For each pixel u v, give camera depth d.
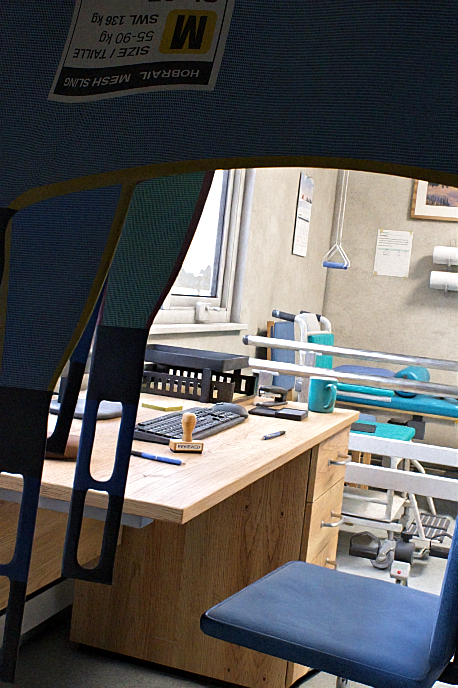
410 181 5.354
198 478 1.500
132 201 1.101
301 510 2.246
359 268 5.469
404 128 0.764
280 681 2.276
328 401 2.488
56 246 0.949
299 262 4.875
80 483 1.134
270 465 1.726
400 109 0.763
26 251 0.960
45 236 0.953
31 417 0.964
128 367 1.109
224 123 0.818
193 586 2.349
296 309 4.936
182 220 1.083
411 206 5.356
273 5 0.807
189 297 3.584
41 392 0.960
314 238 5.131
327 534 2.473
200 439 1.861
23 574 0.972
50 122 0.877
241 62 0.814
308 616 1.693
